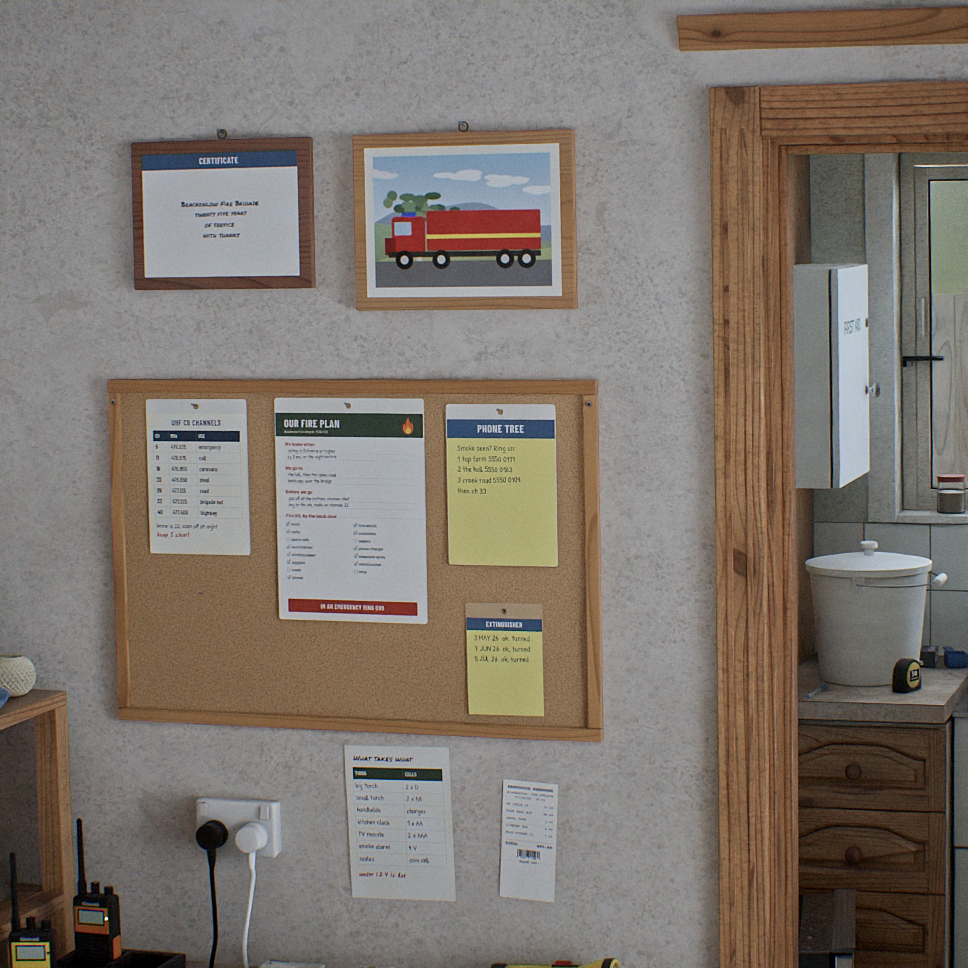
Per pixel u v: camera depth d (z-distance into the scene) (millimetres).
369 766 3637
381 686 3615
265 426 3633
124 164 3673
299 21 3581
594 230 3486
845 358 5727
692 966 3528
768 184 3415
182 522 3677
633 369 3486
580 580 3521
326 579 3621
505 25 3499
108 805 3760
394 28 3543
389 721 3609
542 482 3522
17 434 3754
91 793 3767
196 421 3660
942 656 6121
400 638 3601
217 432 3652
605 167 3475
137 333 3687
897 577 5736
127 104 3664
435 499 3570
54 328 3724
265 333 3632
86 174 3691
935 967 5627
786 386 3478
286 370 3627
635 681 3520
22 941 3476
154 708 3715
